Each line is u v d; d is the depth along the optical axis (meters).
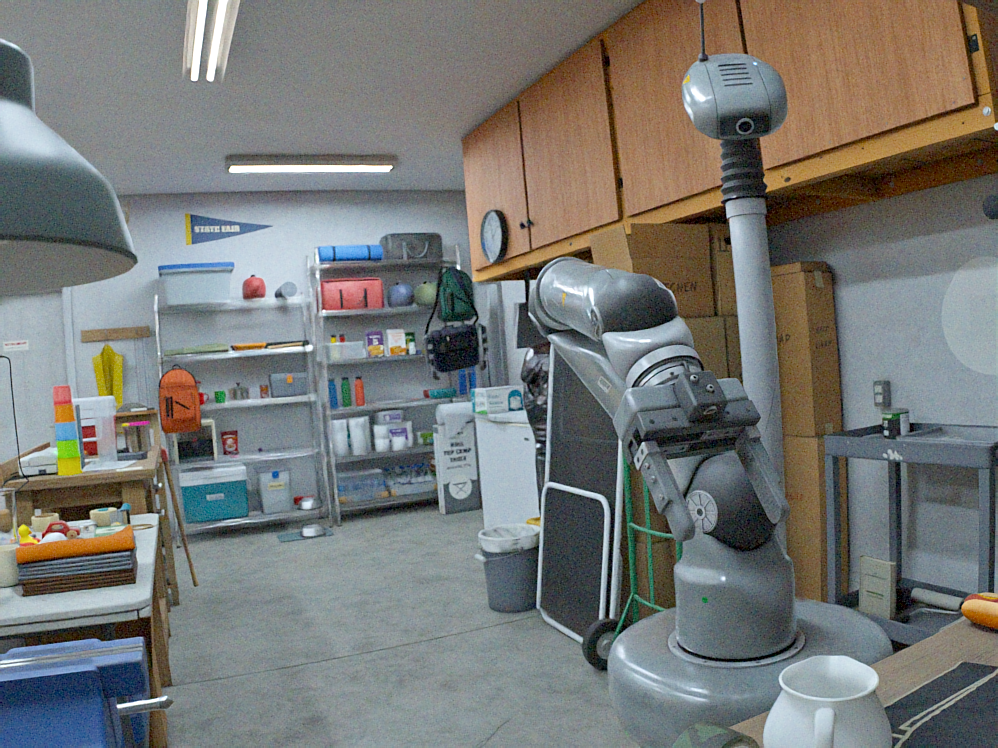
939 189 2.590
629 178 3.345
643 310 0.674
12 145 0.253
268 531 5.775
